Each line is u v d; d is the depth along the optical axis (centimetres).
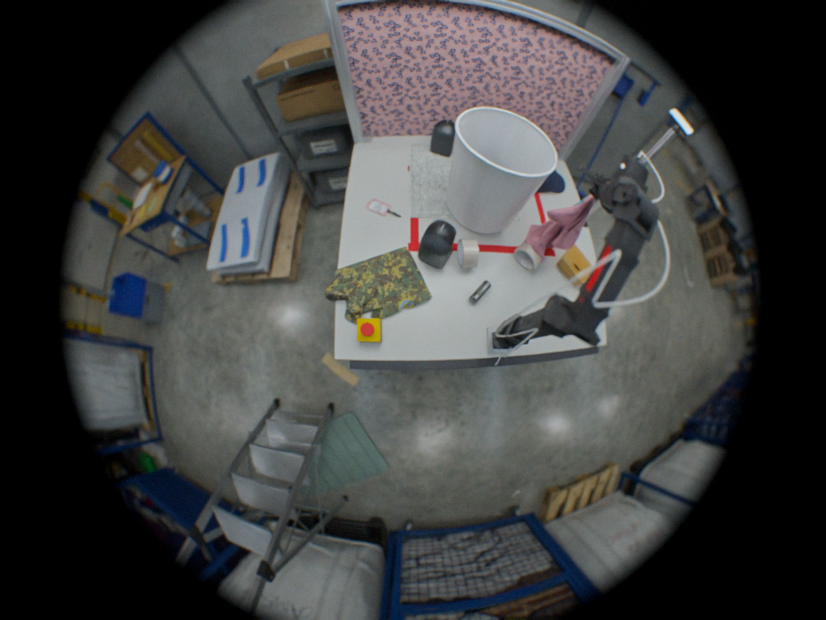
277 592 36.7
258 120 118.1
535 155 61.1
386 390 154.0
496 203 63.1
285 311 164.0
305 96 81.4
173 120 74.4
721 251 131.6
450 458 144.2
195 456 134.8
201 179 158.0
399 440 147.3
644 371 150.9
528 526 102.2
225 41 40.2
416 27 38.6
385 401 152.6
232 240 132.2
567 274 80.6
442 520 132.3
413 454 145.1
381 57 51.8
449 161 91.4
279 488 76.1
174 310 164.0
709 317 158.3
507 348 70.4
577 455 139.7
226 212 137.5
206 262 172.8
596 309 30.3
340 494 137.3
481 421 149.3
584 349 77.0
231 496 128.6
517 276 82.1
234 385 152.5
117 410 80.2
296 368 156.3
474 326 78.9
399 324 79.1
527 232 85.5
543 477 137.5
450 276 82.1
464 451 145.1
